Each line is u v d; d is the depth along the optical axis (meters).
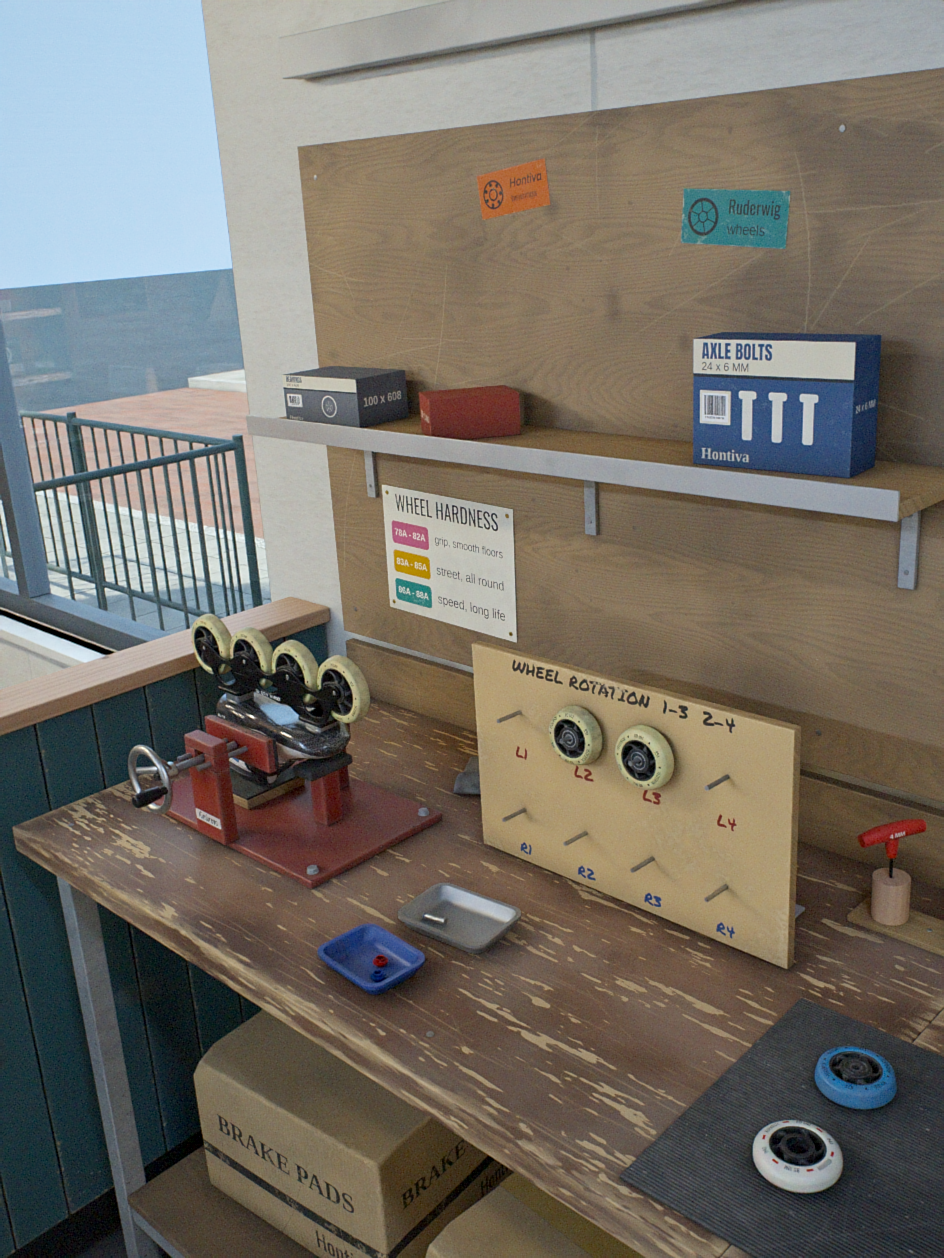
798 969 1.414
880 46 1.349
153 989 2.219
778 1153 1.125
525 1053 1.301
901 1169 1.115
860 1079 1.198
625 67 1.575
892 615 1.499
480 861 1.687
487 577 1.973
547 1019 1.353
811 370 1.365
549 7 1.580
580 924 1.526
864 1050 1.235
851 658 1.555
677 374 1.619
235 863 1.720
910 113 1.323
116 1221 2.268
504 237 1.758
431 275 1.878
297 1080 1.931
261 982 1.450
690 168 1.523
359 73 1.900
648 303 1.620
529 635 1.945
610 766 1.513
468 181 1.776
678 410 1.633
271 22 2.005
